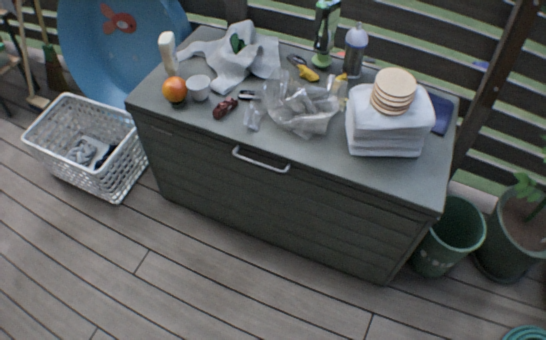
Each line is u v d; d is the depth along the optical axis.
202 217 1.504
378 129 0.861
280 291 1.309
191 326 1.230
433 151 0.979
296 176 1.028
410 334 1.187
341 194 0.995
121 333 1.206
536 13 0.822
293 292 1.306
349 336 1.198
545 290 1.236
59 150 1.672
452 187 1.570
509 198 1.237
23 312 1.231
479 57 1.106
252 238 1.444
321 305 1.272
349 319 1.236
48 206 1.536
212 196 1.334
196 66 1.217
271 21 1.391
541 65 1.003
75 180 1.525
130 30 1.671
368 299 1.278
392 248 1.076
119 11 1.631
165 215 1.511
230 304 1.281
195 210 1.502
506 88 1.131
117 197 1.508
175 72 1.166
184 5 1.508
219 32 1.344
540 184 1.328
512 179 1.389
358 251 1.174
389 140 0.939
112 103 1.883
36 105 1.879
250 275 1.350
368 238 1.092
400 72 0.882
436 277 1.310
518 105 1.149
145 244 1.429
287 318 1.246
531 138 1.210
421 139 0.937
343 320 1.235
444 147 0.987
